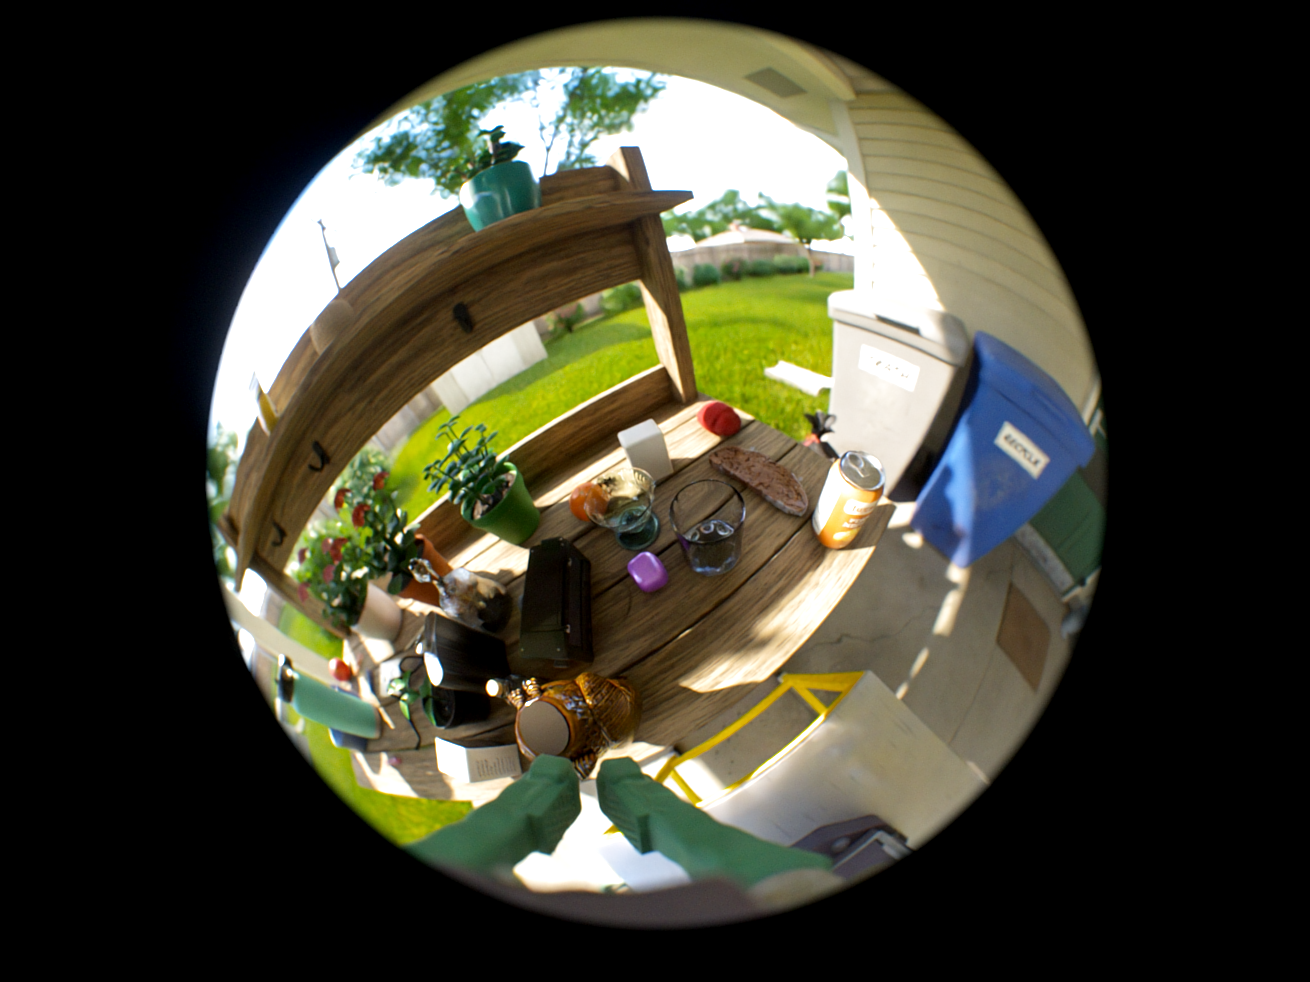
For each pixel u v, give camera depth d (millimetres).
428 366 279
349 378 184
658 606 282
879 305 548
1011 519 309
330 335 97
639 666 234
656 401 586
